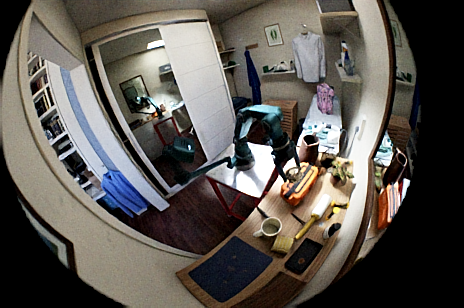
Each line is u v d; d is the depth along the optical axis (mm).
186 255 453
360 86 422
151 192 1257
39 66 511
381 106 160
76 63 599
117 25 888
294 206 395
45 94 689
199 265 255
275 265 181
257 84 2395
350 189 277
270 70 2012
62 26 259
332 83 1307
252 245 305
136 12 944
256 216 430
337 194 311
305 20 1181
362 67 346
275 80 2133
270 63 2046
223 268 229
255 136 2389
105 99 1202
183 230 1052
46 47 182
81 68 690
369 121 271
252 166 723
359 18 184
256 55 2184
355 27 286
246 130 618
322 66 1228
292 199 391
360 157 303
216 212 1222
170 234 1006
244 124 556
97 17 629
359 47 325
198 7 1378
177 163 383
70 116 759
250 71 2323
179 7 1225
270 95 2372
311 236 223
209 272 218
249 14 1803
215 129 1975
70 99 743
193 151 344
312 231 241
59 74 604
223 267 234
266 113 379
